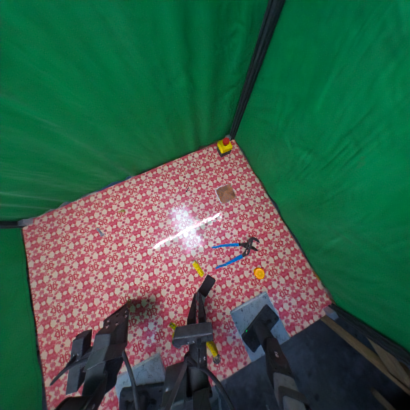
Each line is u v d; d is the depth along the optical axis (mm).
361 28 157
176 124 381
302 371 1066
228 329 406
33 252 457
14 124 220
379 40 150
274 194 473
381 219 217
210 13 201
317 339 1117
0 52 159
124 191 510
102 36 179
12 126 221
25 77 184
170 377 241
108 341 230
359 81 178
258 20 238
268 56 278
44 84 198
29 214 455
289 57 246
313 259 429
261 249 462
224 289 432
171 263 450
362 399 1027
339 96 202
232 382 1048
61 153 306
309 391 1037
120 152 390
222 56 269
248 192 511
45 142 267
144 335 402
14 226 445
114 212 491
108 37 181
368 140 193
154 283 435
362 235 260
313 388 1041
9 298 386
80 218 485
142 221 483
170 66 247
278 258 455
